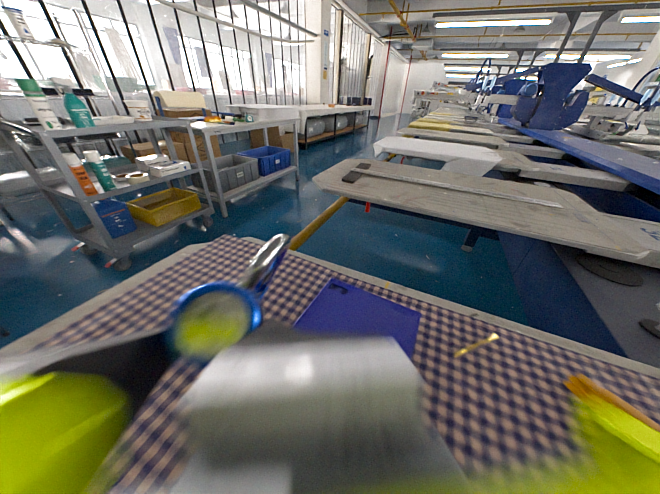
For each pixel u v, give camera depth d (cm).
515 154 134.9
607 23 881.7
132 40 297.4
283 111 259.6
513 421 20.8
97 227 132.5
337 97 850.8
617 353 38.0
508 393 22.8
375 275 165.2
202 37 374.7
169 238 190.4
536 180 120.5
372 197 65.2
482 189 76.7
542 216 60.5
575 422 21.0
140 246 179.0
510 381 23.8
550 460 18.6
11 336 112.0
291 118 275.3
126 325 26.8
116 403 6.2
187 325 7.3
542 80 262.5
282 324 8.4
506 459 18.5
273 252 8.7
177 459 17.5
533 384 23.7
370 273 166.8
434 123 278.9
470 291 156.6
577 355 26.7
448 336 28.0
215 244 41.6
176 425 19.2
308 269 37.1
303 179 336.6
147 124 141.9
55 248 171.2
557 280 57.7
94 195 127.8
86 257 164.5
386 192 69.3
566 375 24.7
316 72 672.8
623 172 110.3
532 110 269.3
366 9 856.0
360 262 177.1
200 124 192.1
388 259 182.4
